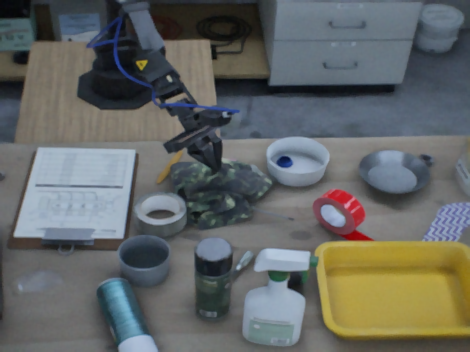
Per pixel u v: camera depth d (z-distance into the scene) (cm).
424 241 164.0
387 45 319.3
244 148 191.9
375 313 156.9
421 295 160.7
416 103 340.8
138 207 169.6
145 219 167.1
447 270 165.8
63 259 164.3
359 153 192.2
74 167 184.1
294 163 188.1
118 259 156.4
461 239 172.8
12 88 337.6
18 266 162.5
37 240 167.5
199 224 171.6
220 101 336.6
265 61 332.5
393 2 304.0
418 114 335.3
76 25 324.7
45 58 222.7
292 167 187.1
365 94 344.1
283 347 150.6
